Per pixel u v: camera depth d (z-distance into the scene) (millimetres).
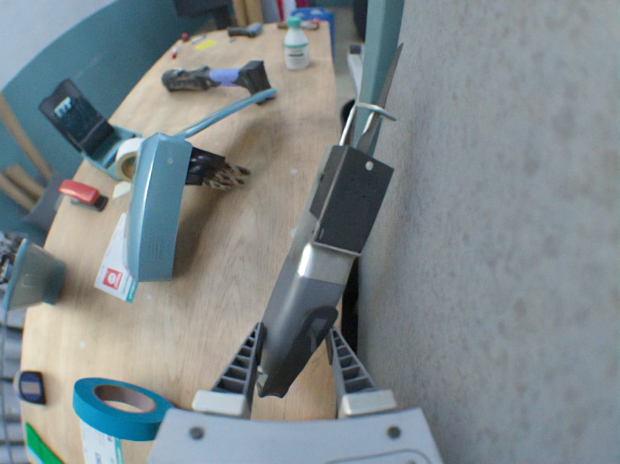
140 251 247
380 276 263
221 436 71
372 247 314
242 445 68
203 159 298
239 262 331
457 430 70
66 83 360
